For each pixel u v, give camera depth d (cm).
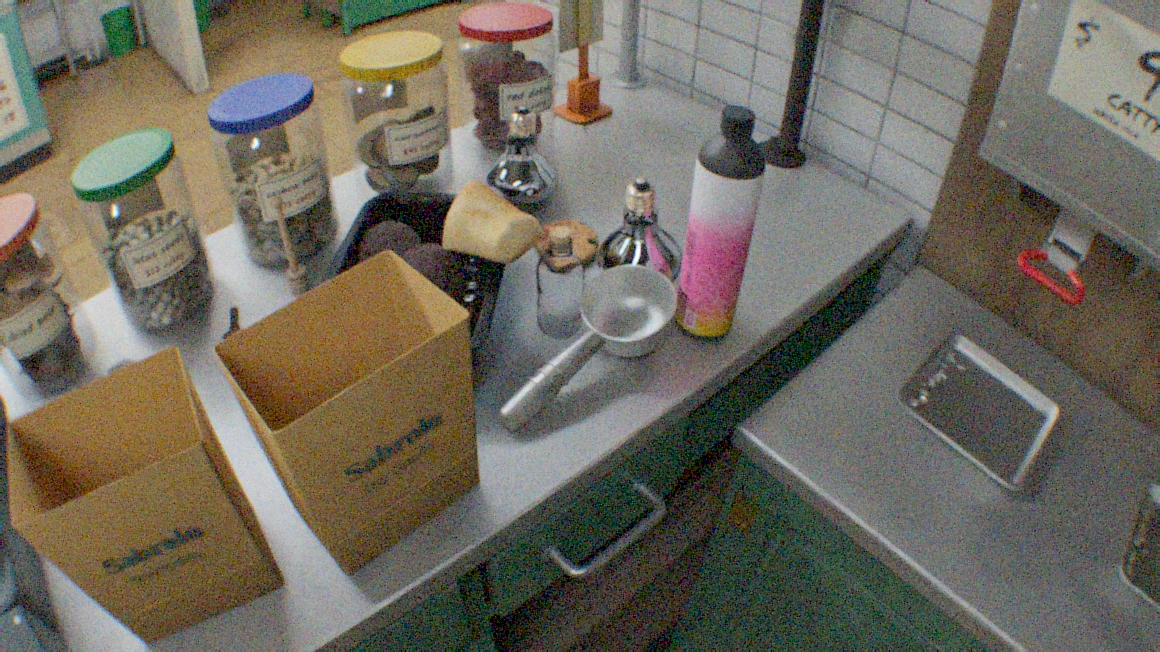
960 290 74.8
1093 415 60.5
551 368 55.4
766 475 61.5
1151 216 37.0
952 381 64.2
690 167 83.9
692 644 89.9
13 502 28.5
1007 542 50.4
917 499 54.3
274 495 49.3
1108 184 39.2
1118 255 55.7
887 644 57.0
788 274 69.4
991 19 56.3
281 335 40.9
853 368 65.6
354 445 38.2
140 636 38.0
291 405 44.1
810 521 59.3
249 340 39.2
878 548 52.2
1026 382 62.0
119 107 302.5
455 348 40.3
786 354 74.5
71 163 260.9
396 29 354.6
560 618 85.5
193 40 288.2
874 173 82.0
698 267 57.0
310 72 313.7
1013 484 53.0
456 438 45.4
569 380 56.5
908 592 52.6
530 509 49.8
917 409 61.5
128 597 35.3
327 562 45.6
